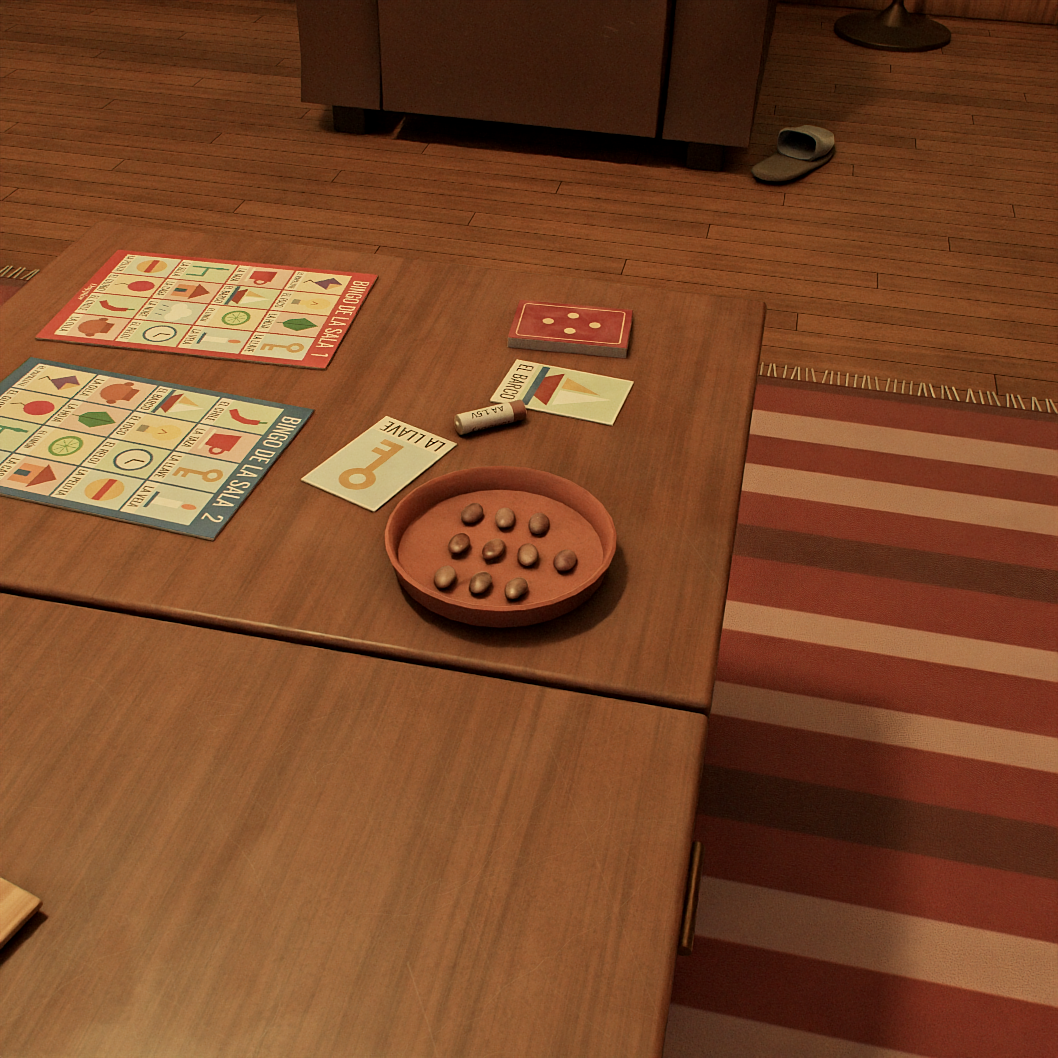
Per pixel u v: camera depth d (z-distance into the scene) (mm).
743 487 1559
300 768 617
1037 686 1296
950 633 1357
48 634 687
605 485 807
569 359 930
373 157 2375
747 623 1363
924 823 1154
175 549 747
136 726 636
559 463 825
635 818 597
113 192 2224
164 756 621
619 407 877
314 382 897
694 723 646
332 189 2255
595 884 567
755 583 1415
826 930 1062
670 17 2169
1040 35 3067
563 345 934
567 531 761
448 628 698
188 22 3001
